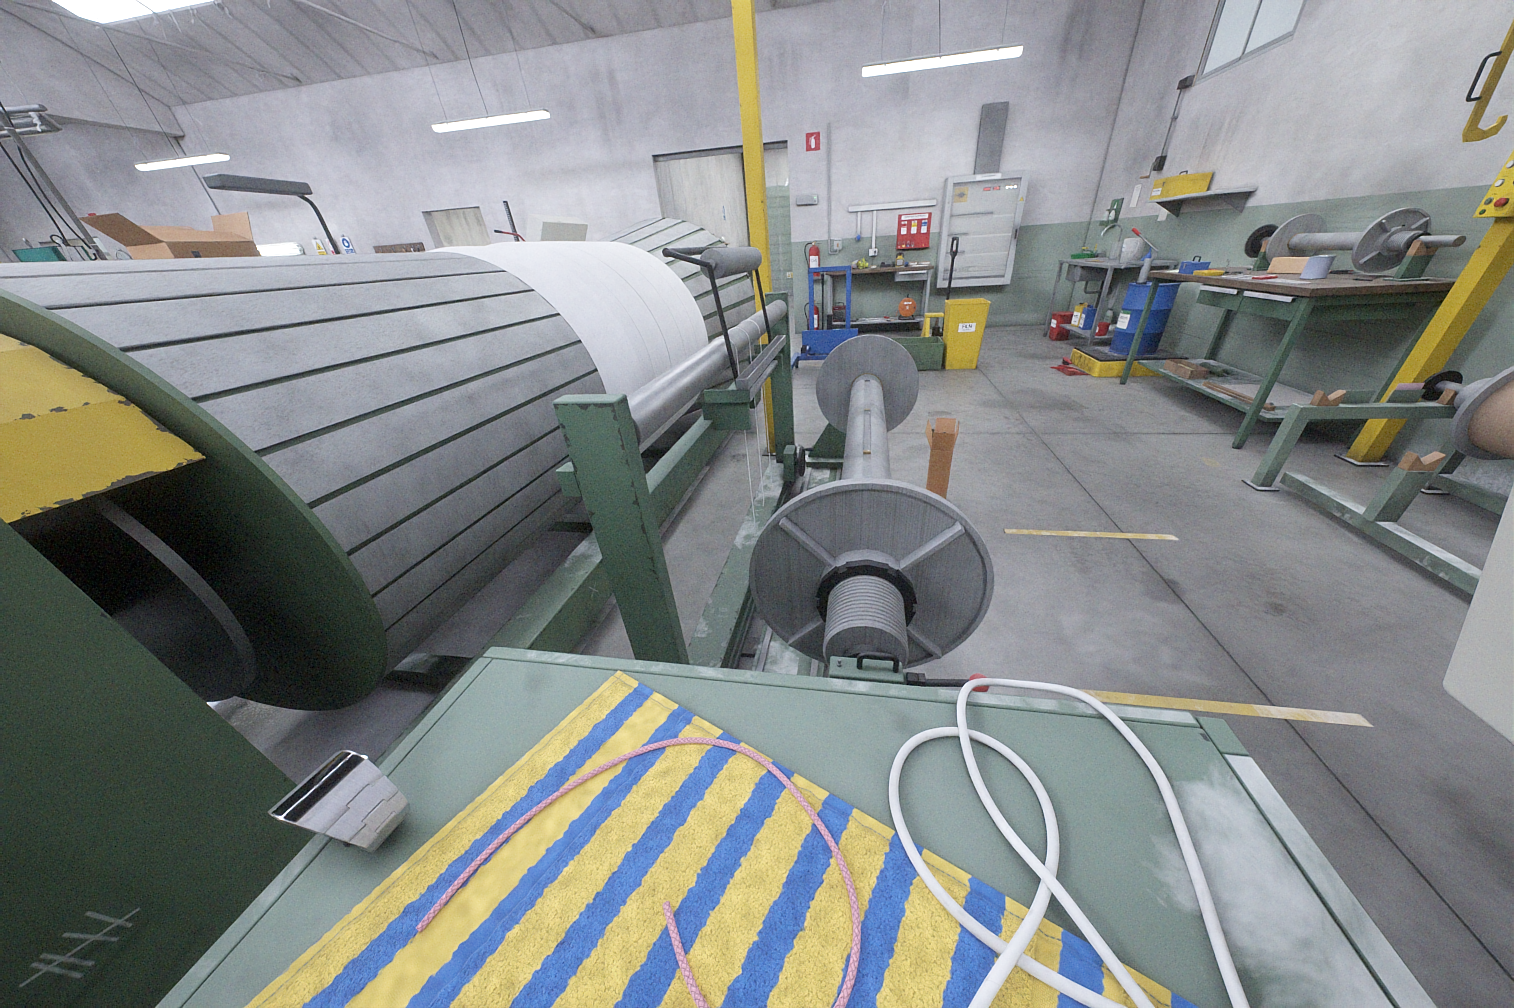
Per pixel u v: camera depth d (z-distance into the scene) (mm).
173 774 595
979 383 4371
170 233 3723
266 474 739
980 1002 213
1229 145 3787
